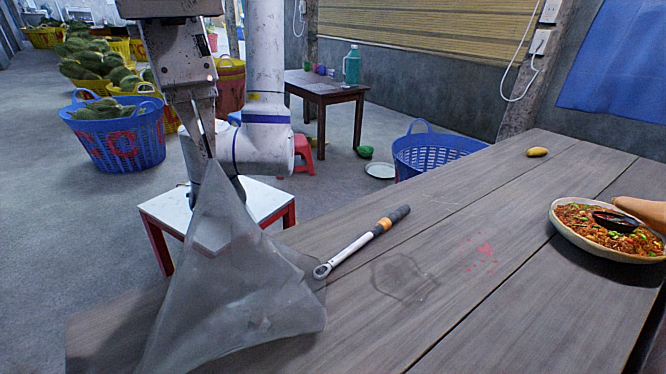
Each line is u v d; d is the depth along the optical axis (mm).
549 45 1582
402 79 3976
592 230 610
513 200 815
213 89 353
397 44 2411
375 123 3732
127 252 1668
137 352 427
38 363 1146
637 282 576
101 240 1743
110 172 2400
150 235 1099
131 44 6659
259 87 886
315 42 3334
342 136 3310
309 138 3096
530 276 580
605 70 1440
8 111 3623
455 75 3374
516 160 1044
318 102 2501
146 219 1052
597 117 2494
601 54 1452
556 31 1542
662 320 575
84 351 425
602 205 713
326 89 2538
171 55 312
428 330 472
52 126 3254
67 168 2465
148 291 517
